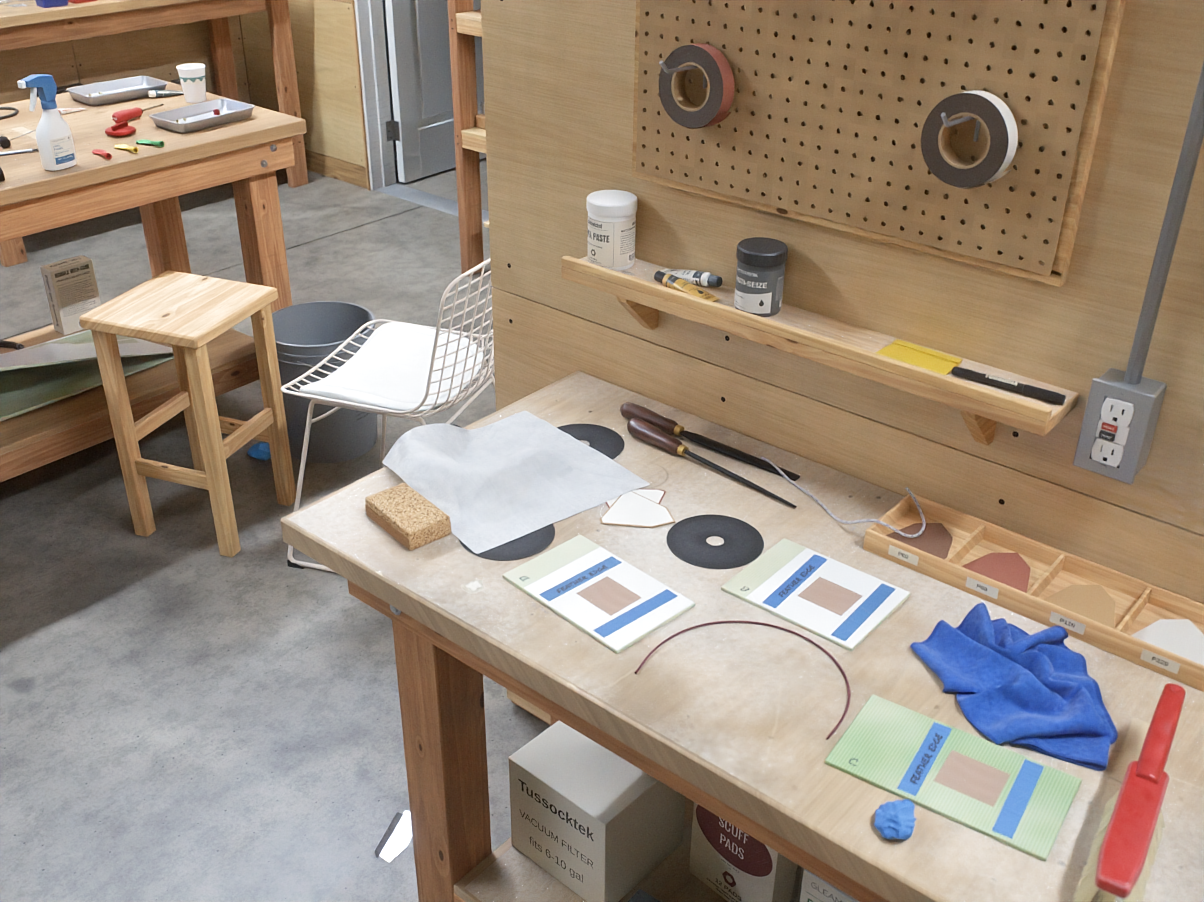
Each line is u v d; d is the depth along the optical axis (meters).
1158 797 1.083
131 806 2.247
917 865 1.089
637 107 1.671
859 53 1.428
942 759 1.199
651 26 1.605
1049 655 1.329
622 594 1.429
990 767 1.189
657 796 1.806
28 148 2.981
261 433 3.083
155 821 2.216
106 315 2.738
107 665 2.596
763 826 1.259
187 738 2.406
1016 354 1.466
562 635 1.370
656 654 1.343
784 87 1.510
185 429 3.517
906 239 1.480
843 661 1.336
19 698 2.501
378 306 4.332
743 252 1.579
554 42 1.752
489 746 2.397
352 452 3.369
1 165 2.854
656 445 1.746
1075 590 1.440
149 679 2.558
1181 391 1.354
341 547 1.518
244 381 3.473
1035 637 1.324
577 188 1.830
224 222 5.099
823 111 1.487
